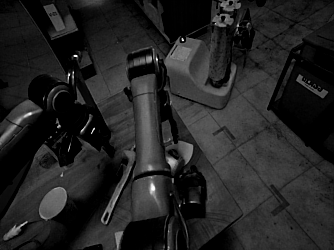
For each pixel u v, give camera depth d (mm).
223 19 1469
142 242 264
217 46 1557
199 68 1940
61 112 416
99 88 2324
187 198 597
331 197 1470
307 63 1396
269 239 1357
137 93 380
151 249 253
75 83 595
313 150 1653
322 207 1440
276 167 1606
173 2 2161
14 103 2330
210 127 1873
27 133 381
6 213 735
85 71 2517
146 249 255
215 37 1521
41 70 2617
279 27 2550
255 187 1540
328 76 1326
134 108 380
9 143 366
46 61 2712
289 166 1601
